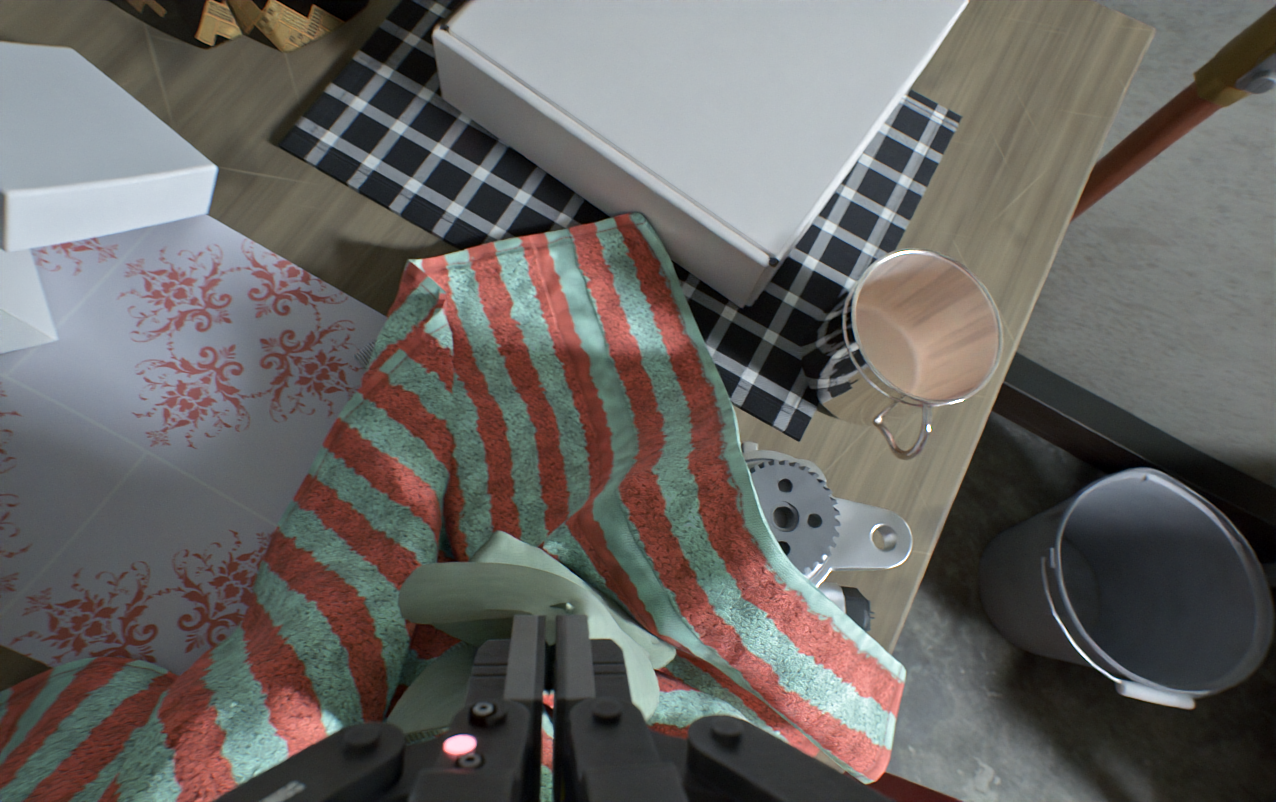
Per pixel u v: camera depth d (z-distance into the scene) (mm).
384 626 301
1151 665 1153
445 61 413
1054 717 1271
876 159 474
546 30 409
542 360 412
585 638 157
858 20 436
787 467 294
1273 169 806
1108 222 944
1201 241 907
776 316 435
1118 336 1100
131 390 385
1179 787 1265
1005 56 514
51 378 383
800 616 289
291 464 384
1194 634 1154
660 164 394
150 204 382
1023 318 458
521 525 373
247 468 381
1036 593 1133
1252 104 764
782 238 390
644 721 126
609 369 413
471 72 407
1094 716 1279
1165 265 958
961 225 472
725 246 392
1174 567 1206
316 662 279
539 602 176
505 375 404
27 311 371
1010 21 523
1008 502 1369
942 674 1269
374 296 415
